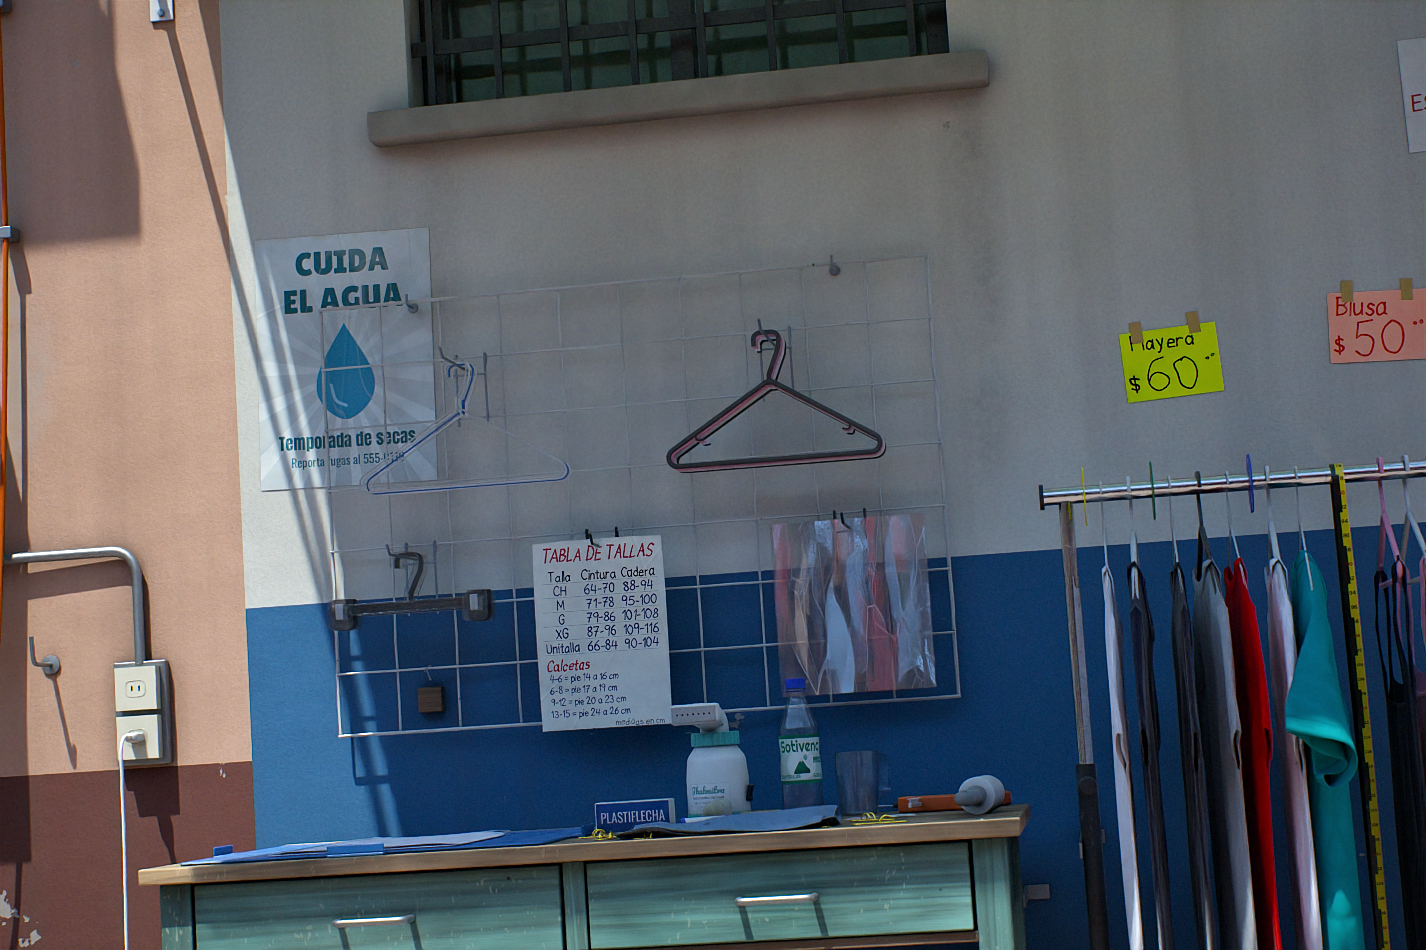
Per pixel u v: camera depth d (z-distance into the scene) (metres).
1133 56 3.981
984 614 3.934
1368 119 3.917
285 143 4.180
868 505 3.978
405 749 4.053
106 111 4.233
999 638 3.927
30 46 4.265
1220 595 3.338
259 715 4.095
